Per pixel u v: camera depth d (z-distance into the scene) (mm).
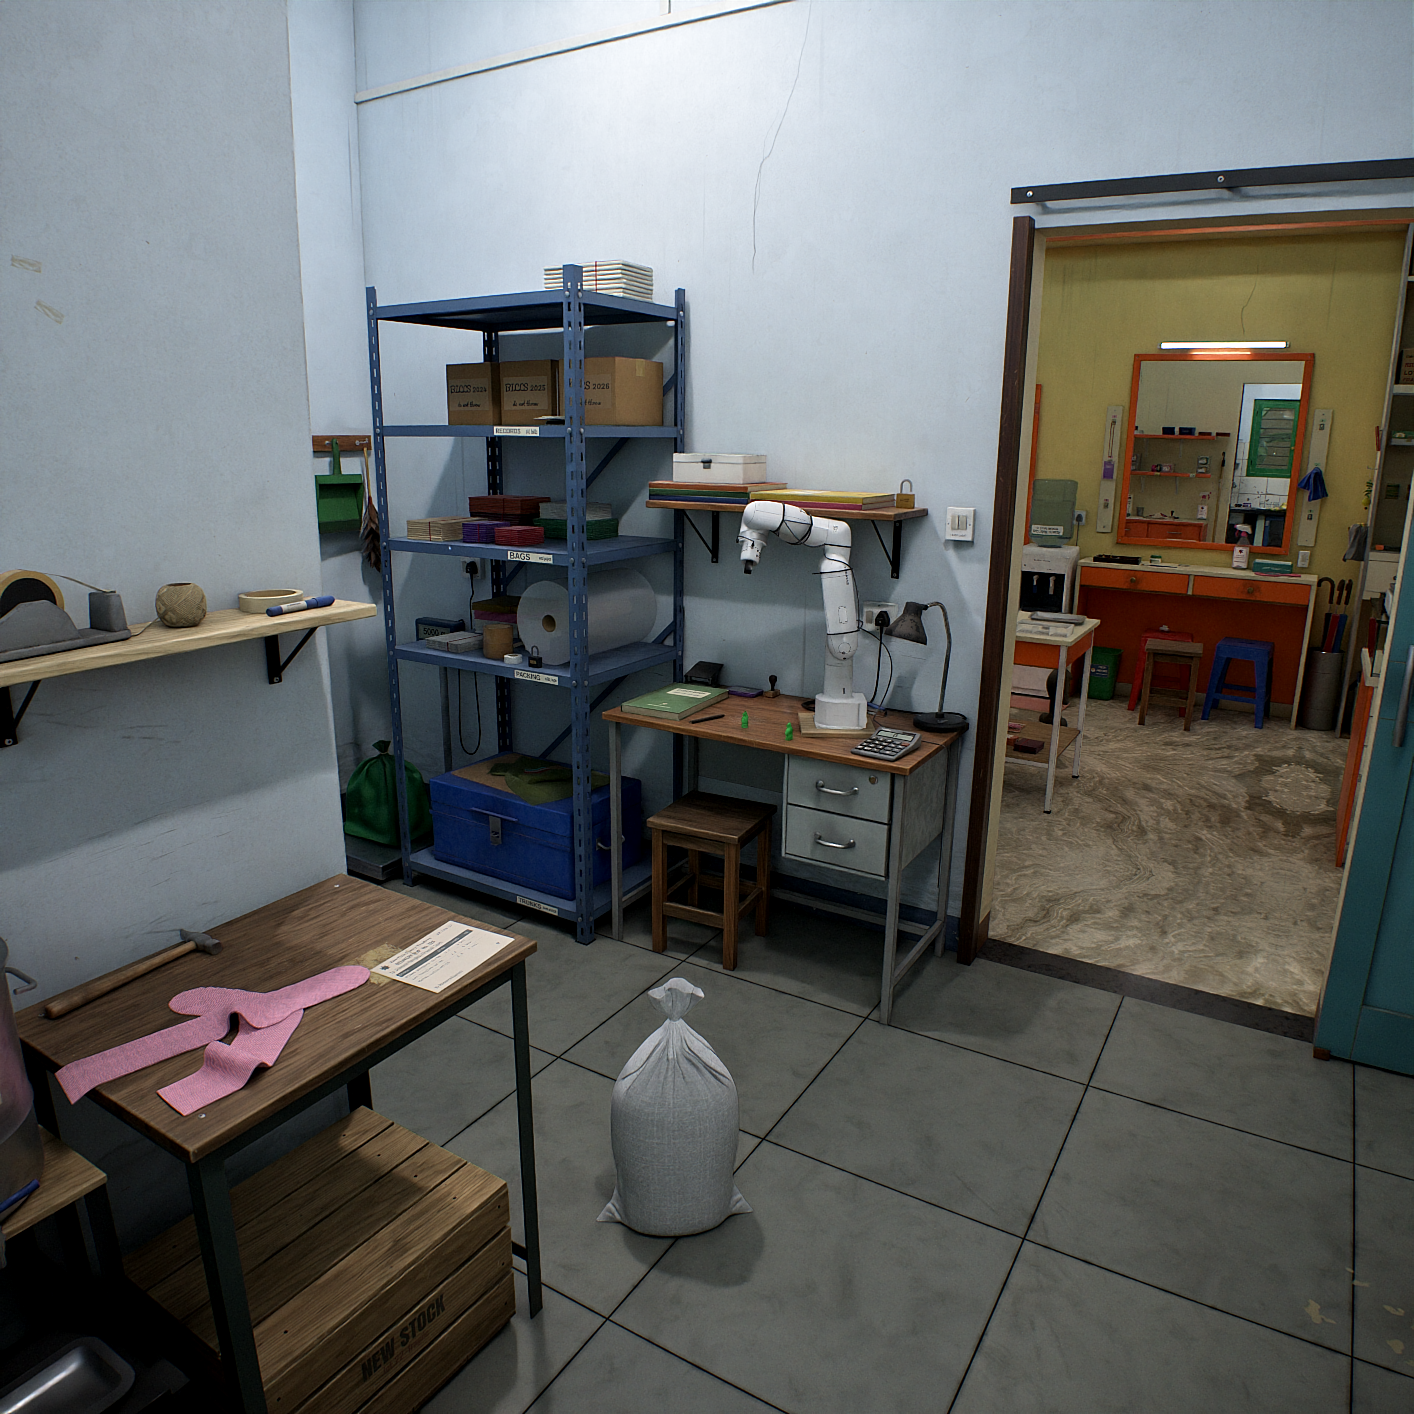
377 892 1814
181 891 1635
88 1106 1539
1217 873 3755
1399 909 2451
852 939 3256
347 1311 1454
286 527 1711
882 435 2948
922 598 2991
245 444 1622
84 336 1379
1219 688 6048
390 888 3580
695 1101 1952
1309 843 4036
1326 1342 1744
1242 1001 2883
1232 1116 2380
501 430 2945
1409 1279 1875
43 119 1284
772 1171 2210
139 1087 1250
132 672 1515
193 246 1493
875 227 2826
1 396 1299
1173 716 5911
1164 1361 1720
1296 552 5719
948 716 2940
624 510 3479
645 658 3265
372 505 3992
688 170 3084
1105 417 6107
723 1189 2026
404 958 1585
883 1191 2150
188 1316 1438
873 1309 1845
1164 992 2937
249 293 1585
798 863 3414
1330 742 5420
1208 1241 1994
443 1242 1610
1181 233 5493
